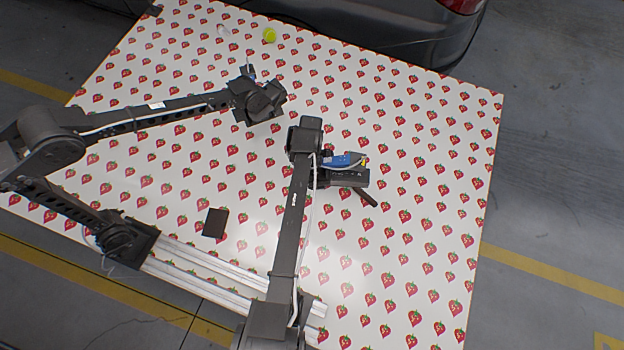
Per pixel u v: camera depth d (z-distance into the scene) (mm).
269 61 1208
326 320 858
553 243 1694
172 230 936
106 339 1426
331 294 884
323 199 995
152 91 1130
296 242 400
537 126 1991
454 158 1074
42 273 1525
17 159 419
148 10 1270
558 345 1497
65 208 552
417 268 923
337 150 1067
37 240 1585
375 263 923
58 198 520
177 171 1012
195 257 871
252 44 1238
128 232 754
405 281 907
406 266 924
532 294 1584
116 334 1436
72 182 982
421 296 893
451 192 1024
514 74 2154
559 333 1518
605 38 2331
